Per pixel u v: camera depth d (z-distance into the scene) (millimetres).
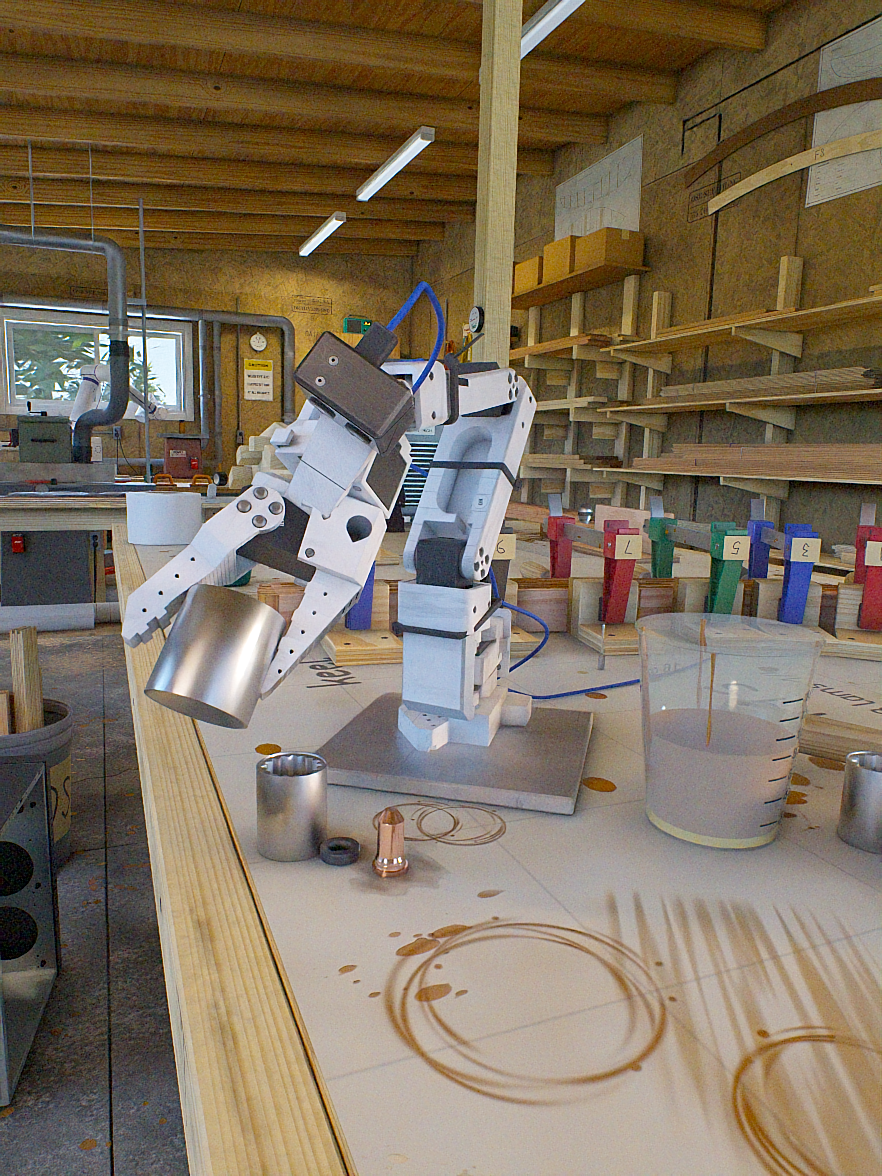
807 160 3344
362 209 5981
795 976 325
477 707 569
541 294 5033
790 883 398
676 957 336
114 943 1663
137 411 6446
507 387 512
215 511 3173
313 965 325
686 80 4016
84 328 6722
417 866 406
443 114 4272
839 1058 280
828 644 877
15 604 4318
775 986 319
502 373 504
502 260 2476
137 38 3168
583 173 4889
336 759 515
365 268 7415
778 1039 289
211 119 4379
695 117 3968
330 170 5267
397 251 7351
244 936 344
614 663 822
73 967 1581
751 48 3528
